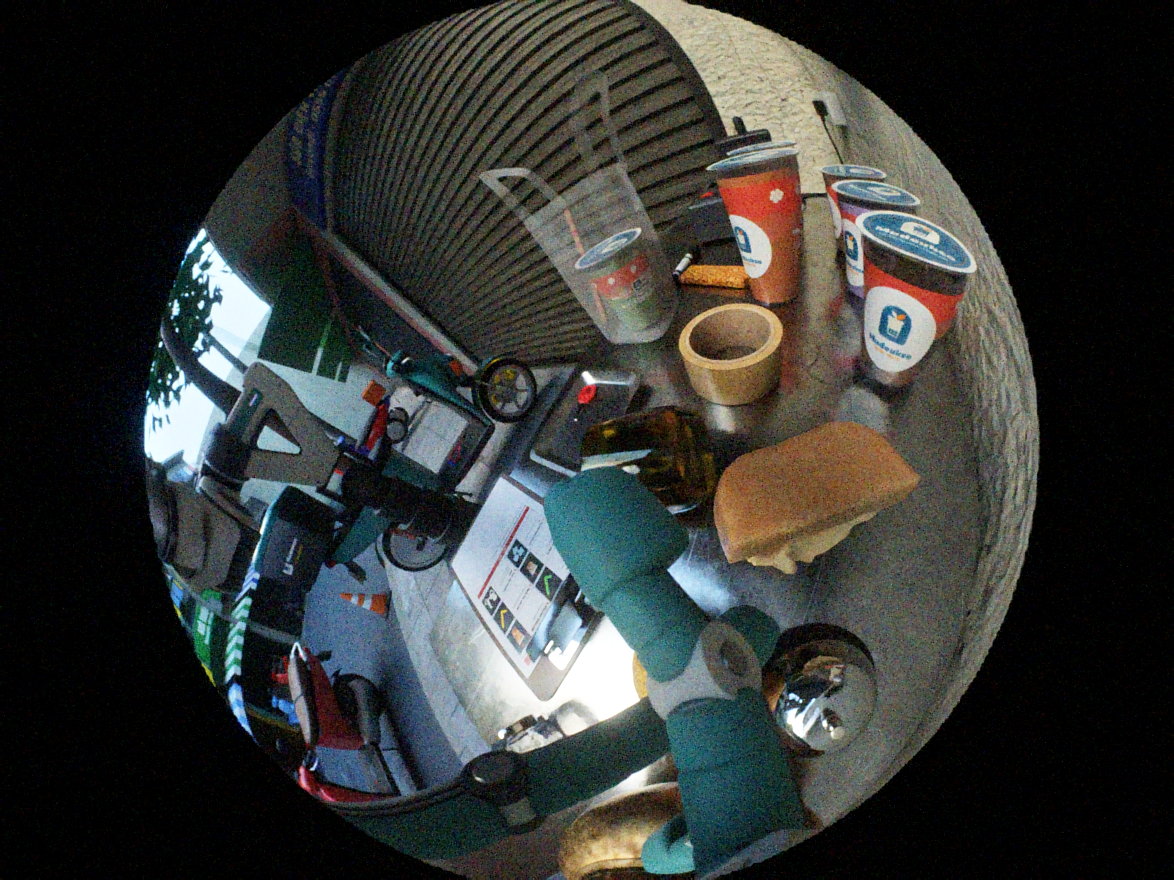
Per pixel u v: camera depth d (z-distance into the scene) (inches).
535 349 81.99
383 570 82.89
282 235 42.69
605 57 9.11
